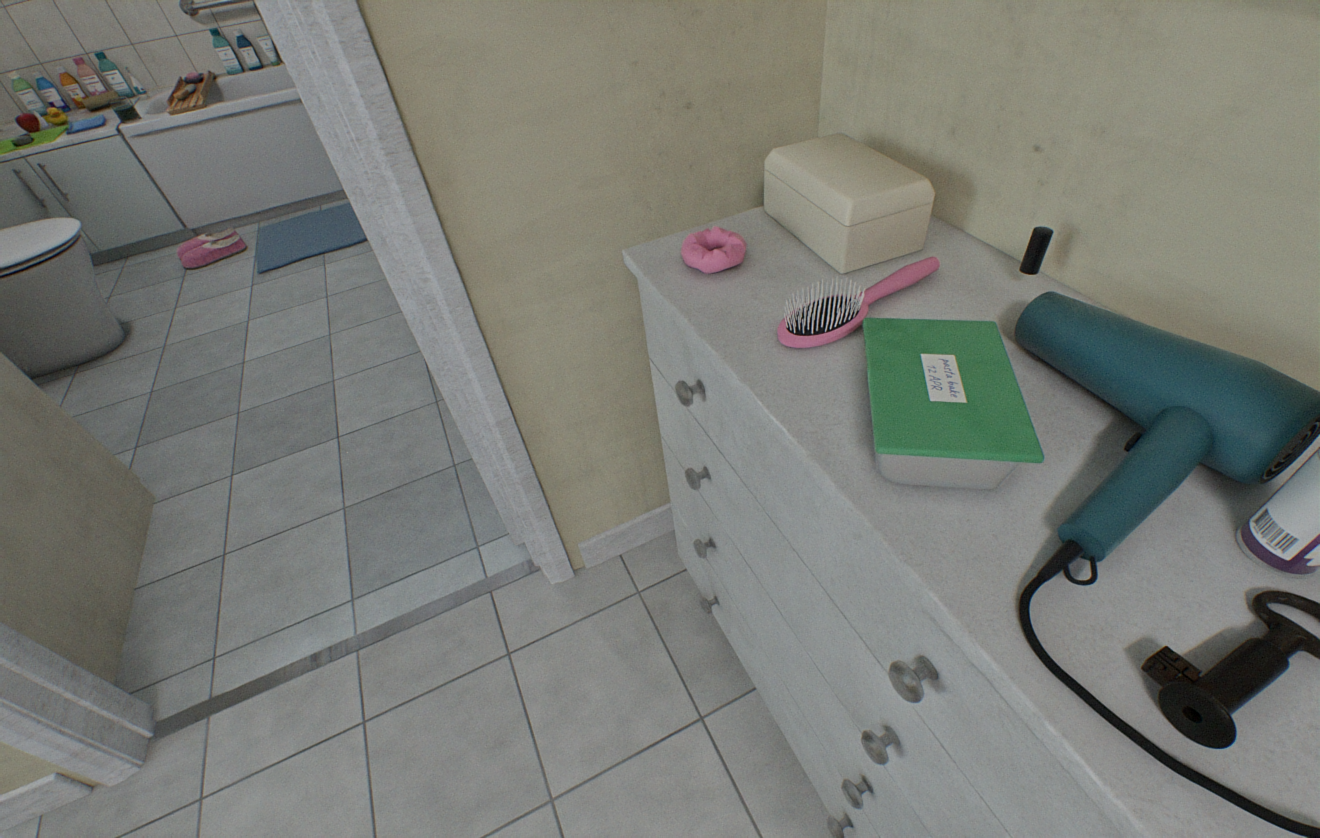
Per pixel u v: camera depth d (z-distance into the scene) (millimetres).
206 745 1177
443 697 1209
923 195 691
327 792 1098
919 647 486
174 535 1578
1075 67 577
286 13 638
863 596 547
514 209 827
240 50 3048
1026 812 429
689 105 846
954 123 726
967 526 456
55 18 2722
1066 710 358
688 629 1271
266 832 1058
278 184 2946
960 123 719
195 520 1610
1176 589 405
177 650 1333
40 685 1007
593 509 1296
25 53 2744
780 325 640
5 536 1164
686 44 793
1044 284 673
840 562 566
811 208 733
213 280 2614
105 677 1271
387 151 701
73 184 2595
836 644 653
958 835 546
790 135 949
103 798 1119
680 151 883
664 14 759
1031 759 400
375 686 1237
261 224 3008
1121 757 337
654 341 873
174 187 2768
